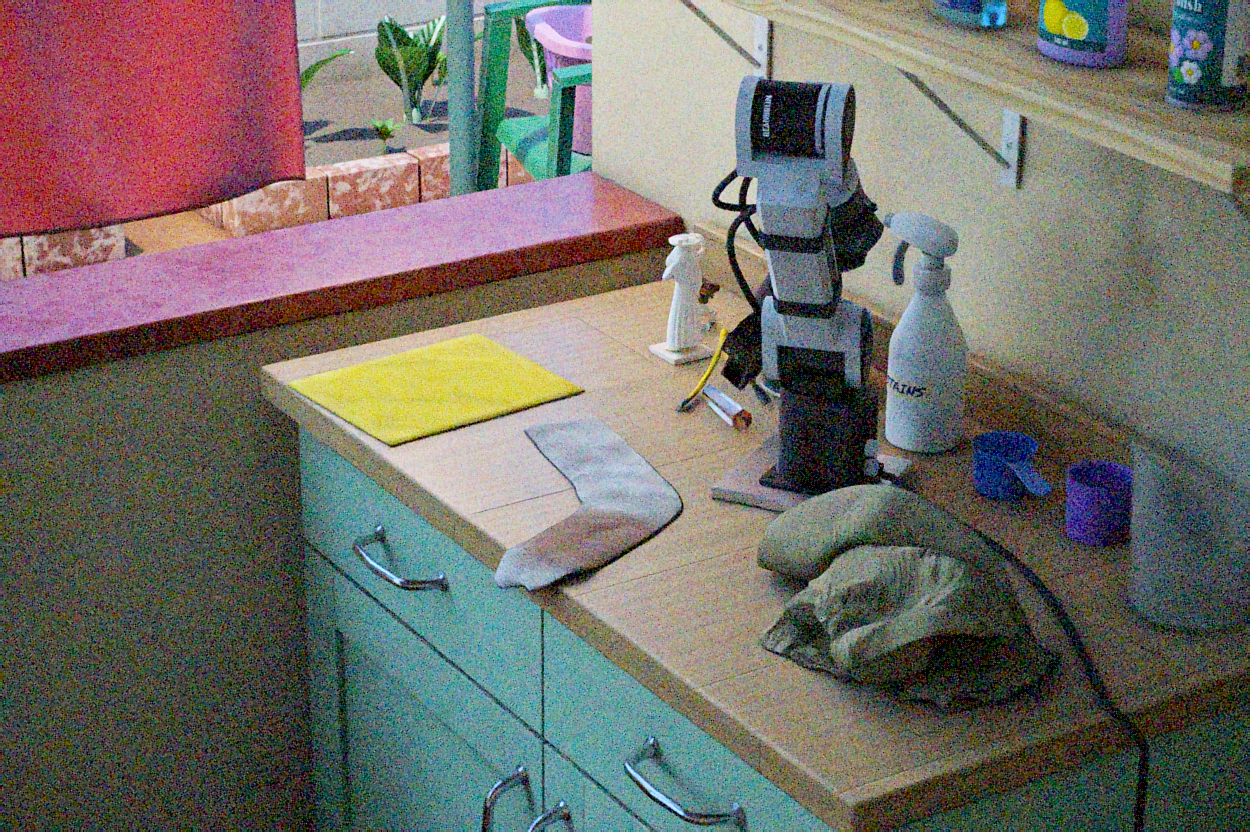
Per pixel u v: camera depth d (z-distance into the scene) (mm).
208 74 4576
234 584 2939
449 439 2620
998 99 2224
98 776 2926
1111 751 2136
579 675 2403
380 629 2754
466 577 2559
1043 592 2308
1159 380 2456
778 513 2467
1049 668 2183
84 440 2784
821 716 2121
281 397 2761
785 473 2500
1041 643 2235
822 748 2075
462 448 2600
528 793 2539
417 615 2670
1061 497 2502
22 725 2855
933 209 2691
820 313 2380
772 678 2178
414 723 2748
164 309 2802
